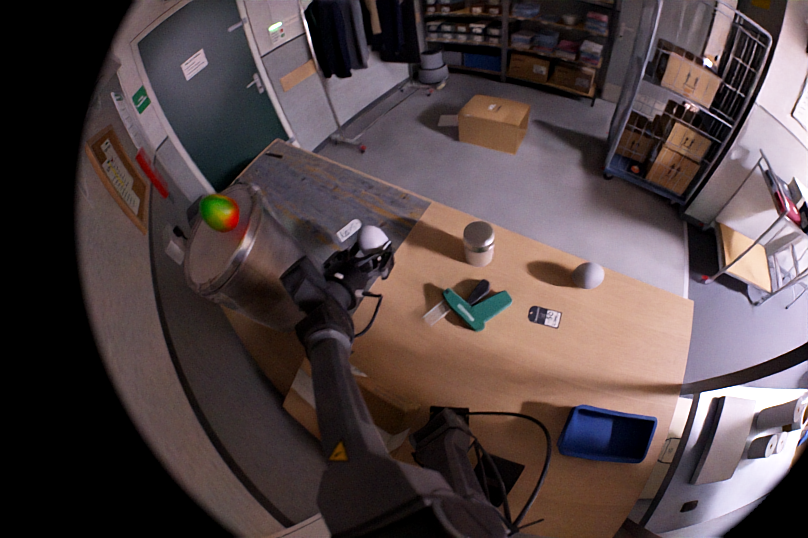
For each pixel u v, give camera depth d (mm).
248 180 830
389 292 569
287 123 1872
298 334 234
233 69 1137
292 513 79
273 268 380
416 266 611
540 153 2219
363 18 1652
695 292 1363
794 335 828
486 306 525
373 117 2675
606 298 546
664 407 360
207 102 1038
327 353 200
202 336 282
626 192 1940
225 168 1413
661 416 348
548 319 526
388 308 545
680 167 1559
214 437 99
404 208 716
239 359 358
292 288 269
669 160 1580
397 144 2336
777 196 783
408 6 1888
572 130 2450
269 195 767
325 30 1442
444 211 711
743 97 935
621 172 1850
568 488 281
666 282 1441
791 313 980
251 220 326
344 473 83
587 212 1821
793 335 835
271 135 1773
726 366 970
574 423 377
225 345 350
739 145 1062
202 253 292
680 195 1664
